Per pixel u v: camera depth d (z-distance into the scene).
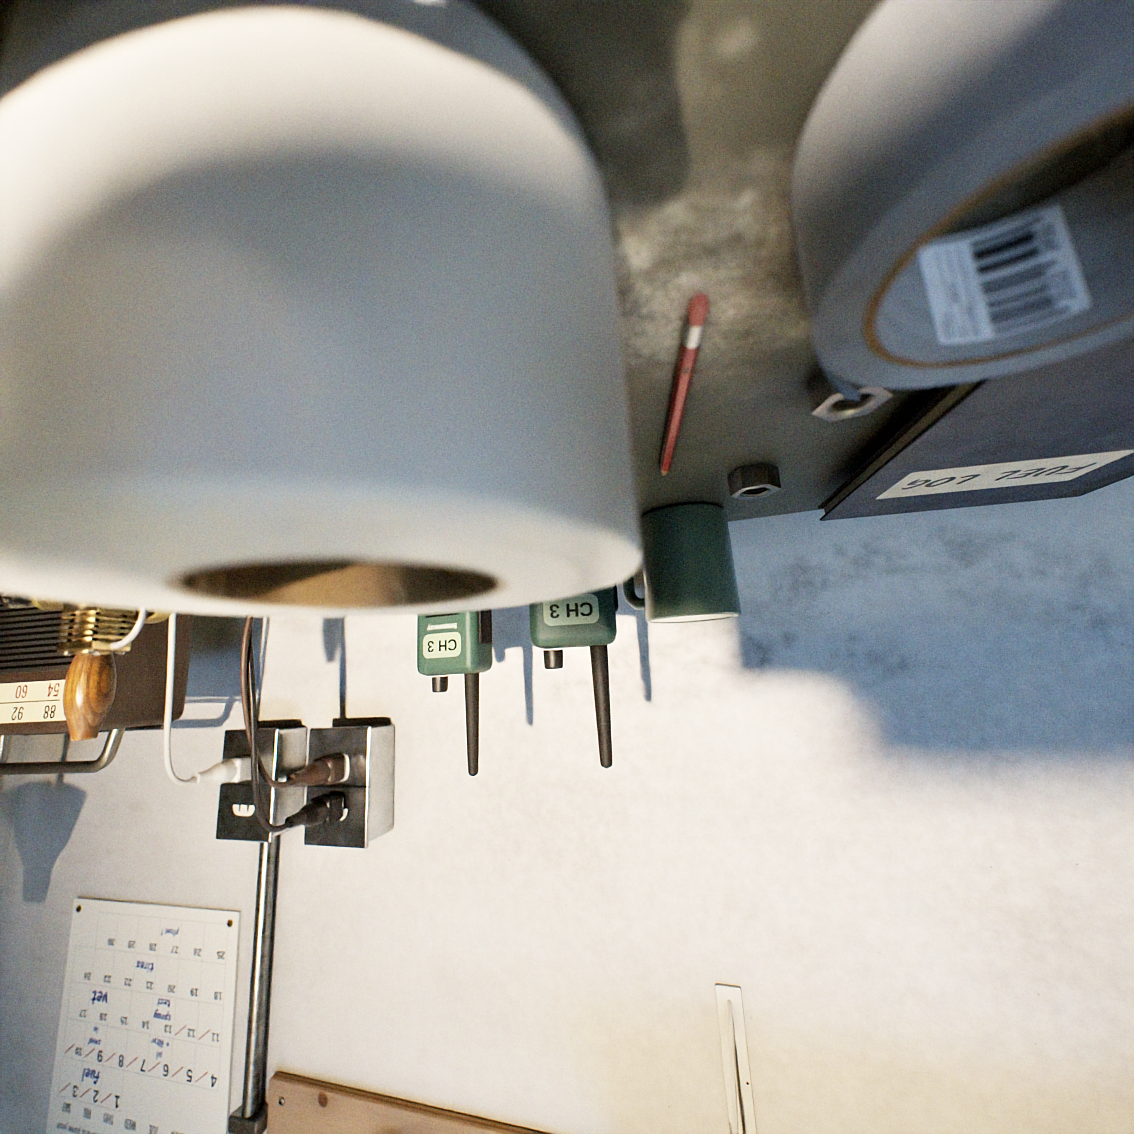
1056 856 0.398
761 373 0.240
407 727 0.598
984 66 0.087
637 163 0.136
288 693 0.661
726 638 0.505
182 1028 0.612
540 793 0.534
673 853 0.484
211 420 0.066
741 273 0.177
